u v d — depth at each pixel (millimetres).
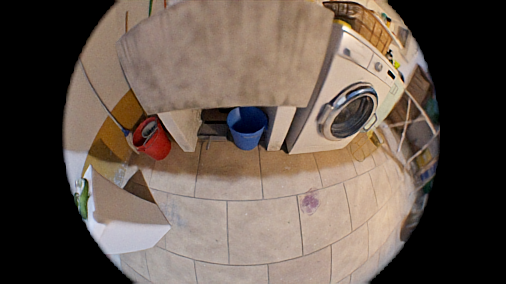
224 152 841
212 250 412
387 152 810
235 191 670
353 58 251
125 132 593
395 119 1075
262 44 266
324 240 423
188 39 225
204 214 558
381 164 722
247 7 173
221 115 1080
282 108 535
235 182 707
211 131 953
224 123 1007
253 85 382
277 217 568
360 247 277
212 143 886
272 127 656
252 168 772
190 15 165
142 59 220
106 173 369
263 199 645
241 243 461
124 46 141
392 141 930
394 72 211
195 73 322
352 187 634
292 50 277
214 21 197
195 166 757
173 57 258
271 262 374
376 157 783
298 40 248
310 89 393
